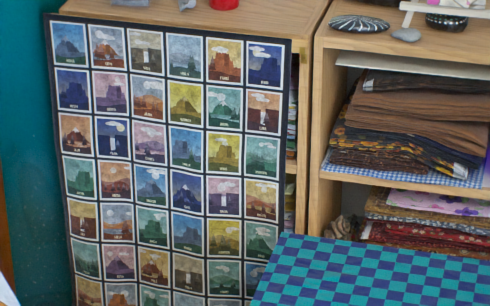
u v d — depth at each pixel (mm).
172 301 2776
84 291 2832
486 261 2399
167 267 2735
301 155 2542
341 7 2534
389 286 2324
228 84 2475
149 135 2582
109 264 2762
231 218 2632
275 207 2590
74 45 2524
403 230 2568
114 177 2661
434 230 2555
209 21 2467
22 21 2861
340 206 2937
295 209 2653
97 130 2610
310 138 2568
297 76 2606
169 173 2616
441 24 2409
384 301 2282
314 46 2412
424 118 2441
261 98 2473
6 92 2949
